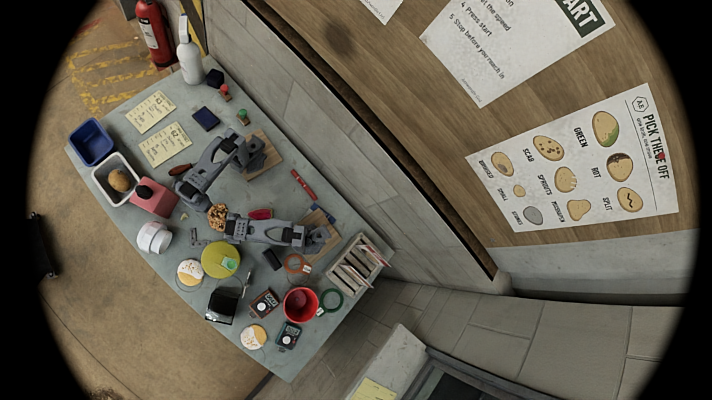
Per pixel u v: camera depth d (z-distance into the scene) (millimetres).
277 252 735
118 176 513
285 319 702
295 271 743
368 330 1041
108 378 871
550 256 520
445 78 336
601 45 173
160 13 722
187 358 1133
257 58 618
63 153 961
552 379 383
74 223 959
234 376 1230
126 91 1208
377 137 577
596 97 213
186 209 633
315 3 364
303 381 1023
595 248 412
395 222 798
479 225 521
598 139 241
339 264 759
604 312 398
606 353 333
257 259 703
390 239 921
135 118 589
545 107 267
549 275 600
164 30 812
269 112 814
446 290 897
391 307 1068
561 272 526
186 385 1086
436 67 332
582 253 445
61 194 934
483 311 687
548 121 277
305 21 409
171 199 572
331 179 879
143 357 1012
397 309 1024
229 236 490
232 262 596
